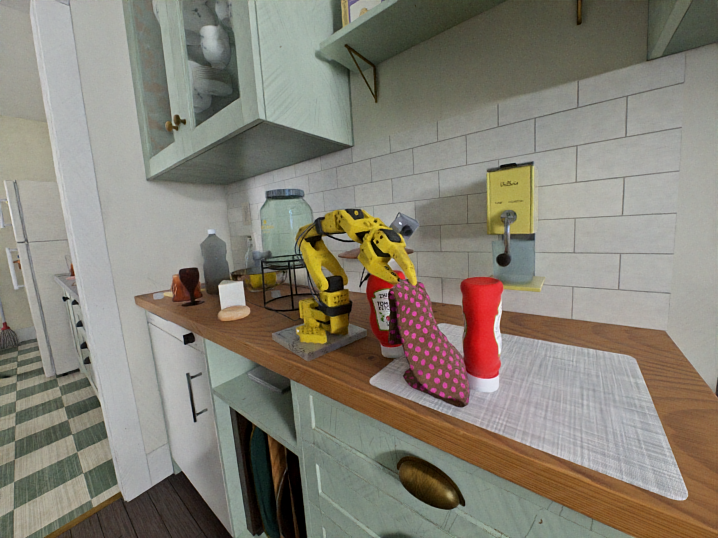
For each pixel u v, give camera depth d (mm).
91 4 1053
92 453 1459
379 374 434
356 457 470
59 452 1475
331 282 514
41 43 943
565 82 565
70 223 1031
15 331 3235
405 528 433
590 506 240
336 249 1026
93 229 1071
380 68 823
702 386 351
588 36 533
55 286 2282
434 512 384
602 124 533
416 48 748
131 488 1181
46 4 947
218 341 686
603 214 551
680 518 204
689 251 490
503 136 642
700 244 480
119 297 1154
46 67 955
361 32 680
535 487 267
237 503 910
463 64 681
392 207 853
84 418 1760
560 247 603
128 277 1176
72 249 1055
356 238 427
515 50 611
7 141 3156
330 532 552
